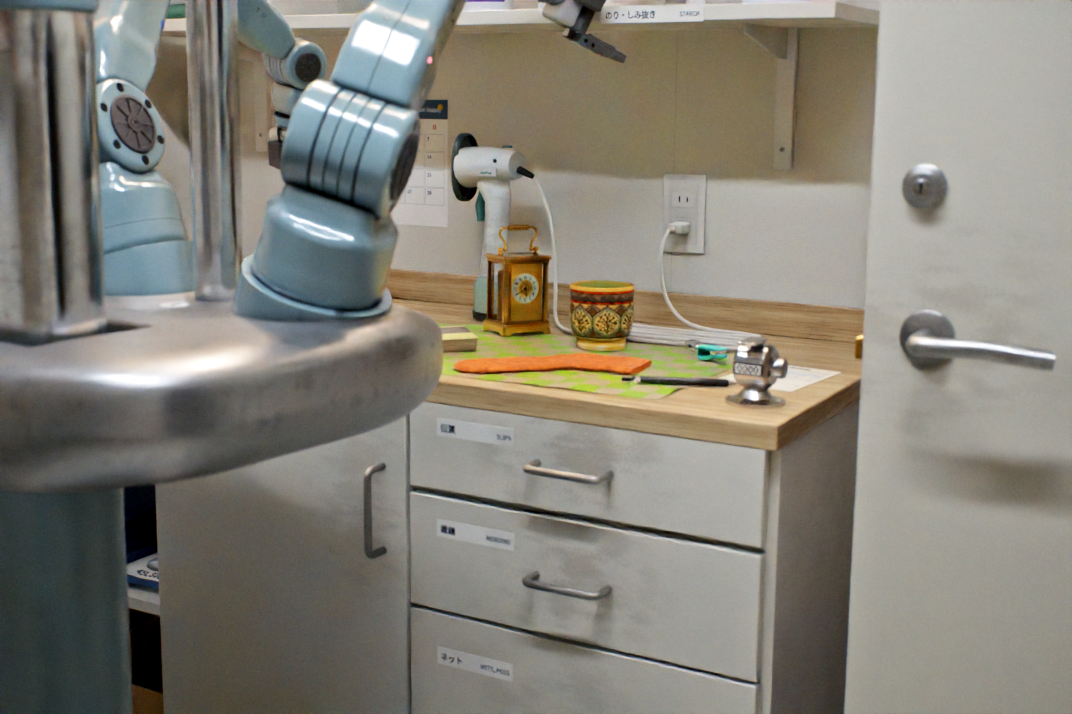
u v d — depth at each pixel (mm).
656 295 2093
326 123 1266
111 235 1469
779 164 1975
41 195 1204
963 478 1289
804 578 1586
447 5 1355
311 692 1837
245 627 1881
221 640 1908
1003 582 1284
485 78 2217
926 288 1282
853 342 1949
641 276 2127
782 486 1488
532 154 2194
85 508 1252
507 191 2096
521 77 2184
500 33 2192
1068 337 1225
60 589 1248
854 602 1361
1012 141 1225
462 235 2282
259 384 1178
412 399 1363
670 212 2080
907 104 1267
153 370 1123
